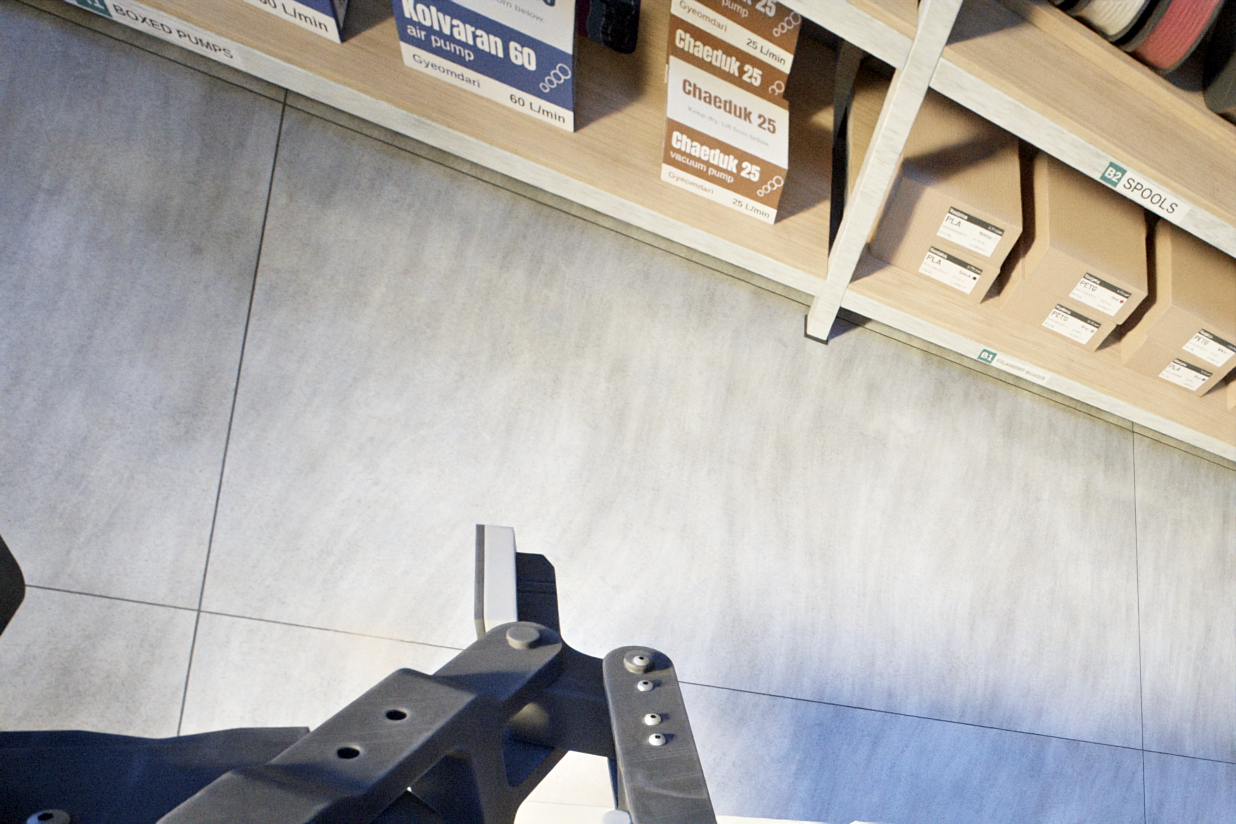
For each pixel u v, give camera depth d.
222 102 1.010
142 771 0.095
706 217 1.154
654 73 1.147
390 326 1.065
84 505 0.895
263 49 0.925
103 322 0.925
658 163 1.131
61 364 0.903
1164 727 1.631
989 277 1.318
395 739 0.103
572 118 1.059
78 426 0.902
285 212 1.026
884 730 1.329
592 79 1.102
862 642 1.332
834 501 1.344
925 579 1.408
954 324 1.343
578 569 1.135
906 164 1.147
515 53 0.979
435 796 0.124
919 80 0.953
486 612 0.134
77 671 0.874
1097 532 1.618
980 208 1.202
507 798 0.131
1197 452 1.795
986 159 1.222
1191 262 1.421
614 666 0.133
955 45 0.926
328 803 0.090
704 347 1.272
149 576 0.913
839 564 1.332
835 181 1.434
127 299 0.938
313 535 0.993
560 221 1.191
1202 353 1.487
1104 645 1.585
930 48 0.919
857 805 1.288
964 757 1.395
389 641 1.015
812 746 1.265
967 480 1.481
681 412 1.239
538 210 1.178
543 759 0.139
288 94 1.046
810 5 0.877
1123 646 1.608
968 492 1.478
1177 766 1.633
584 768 1.103
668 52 1.112
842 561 1.335
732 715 1.211
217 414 0.964
